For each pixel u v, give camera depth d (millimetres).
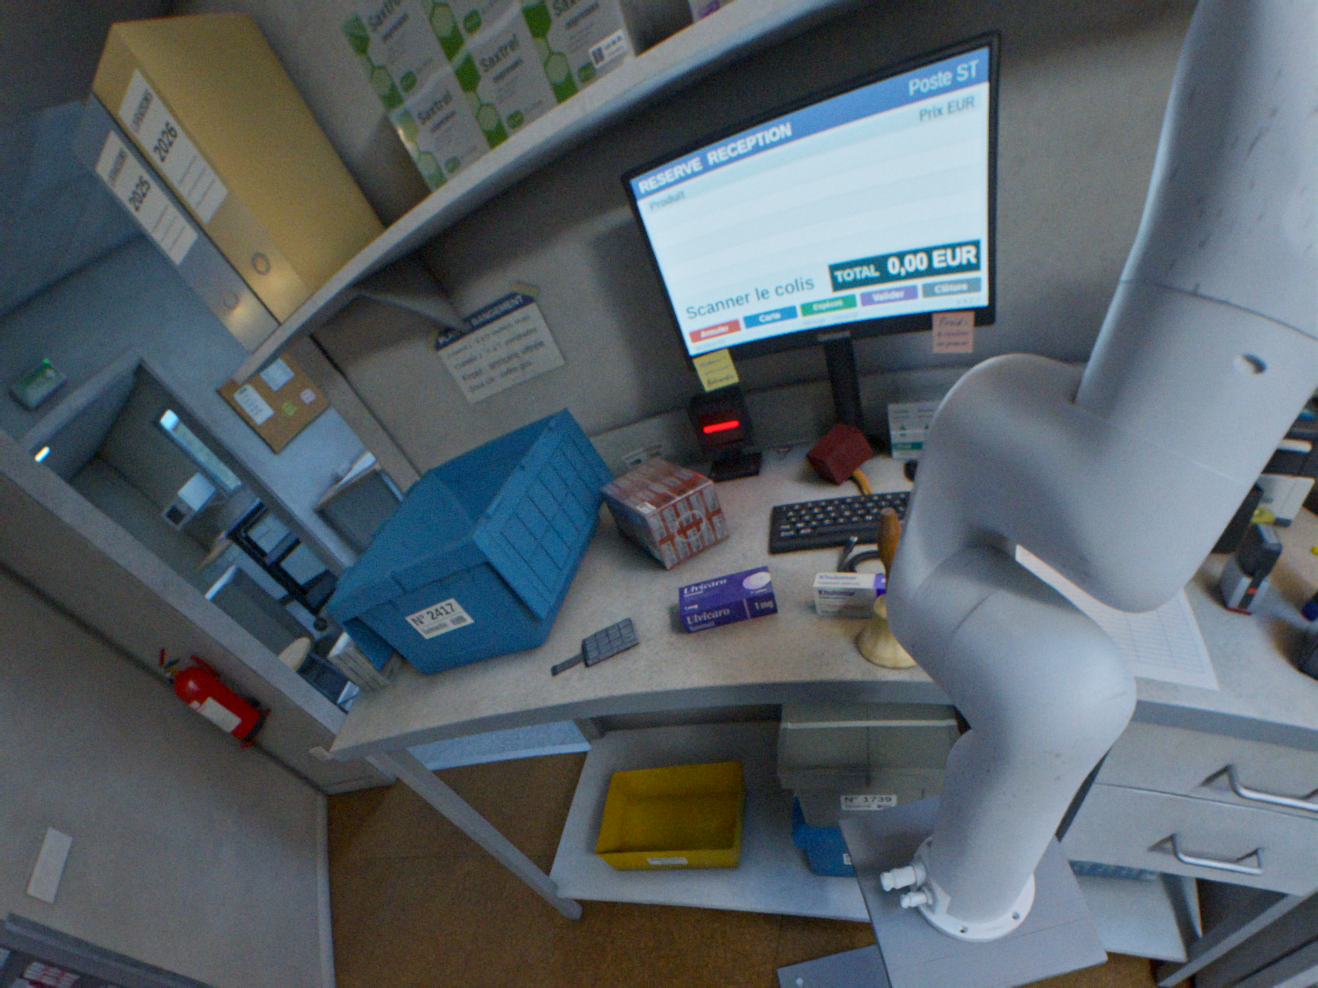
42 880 1041
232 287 337
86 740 1290
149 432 2668
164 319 1132
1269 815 400
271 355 447
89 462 2730
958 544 228
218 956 1584
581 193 346
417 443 791
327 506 2213
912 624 269
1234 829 451
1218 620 330
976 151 177
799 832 1044
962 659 243
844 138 202
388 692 861
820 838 1028
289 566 3804
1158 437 97
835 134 200
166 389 1304
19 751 1043
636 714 1570
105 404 2058
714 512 600
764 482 656
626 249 417
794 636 541
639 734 1577
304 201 288
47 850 1072
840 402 530
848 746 822
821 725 853
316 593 3457
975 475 176
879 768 786
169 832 1548
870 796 878
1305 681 277
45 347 848
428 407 710
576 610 713
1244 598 301
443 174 257
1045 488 147
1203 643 335
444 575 577
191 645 1486
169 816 1567
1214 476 94
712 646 584
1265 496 285
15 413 884
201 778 1773
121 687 1479
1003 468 159
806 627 538
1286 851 428
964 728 1165
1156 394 87
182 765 1694
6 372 791
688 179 269
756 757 1388
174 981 1386
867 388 535
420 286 454
